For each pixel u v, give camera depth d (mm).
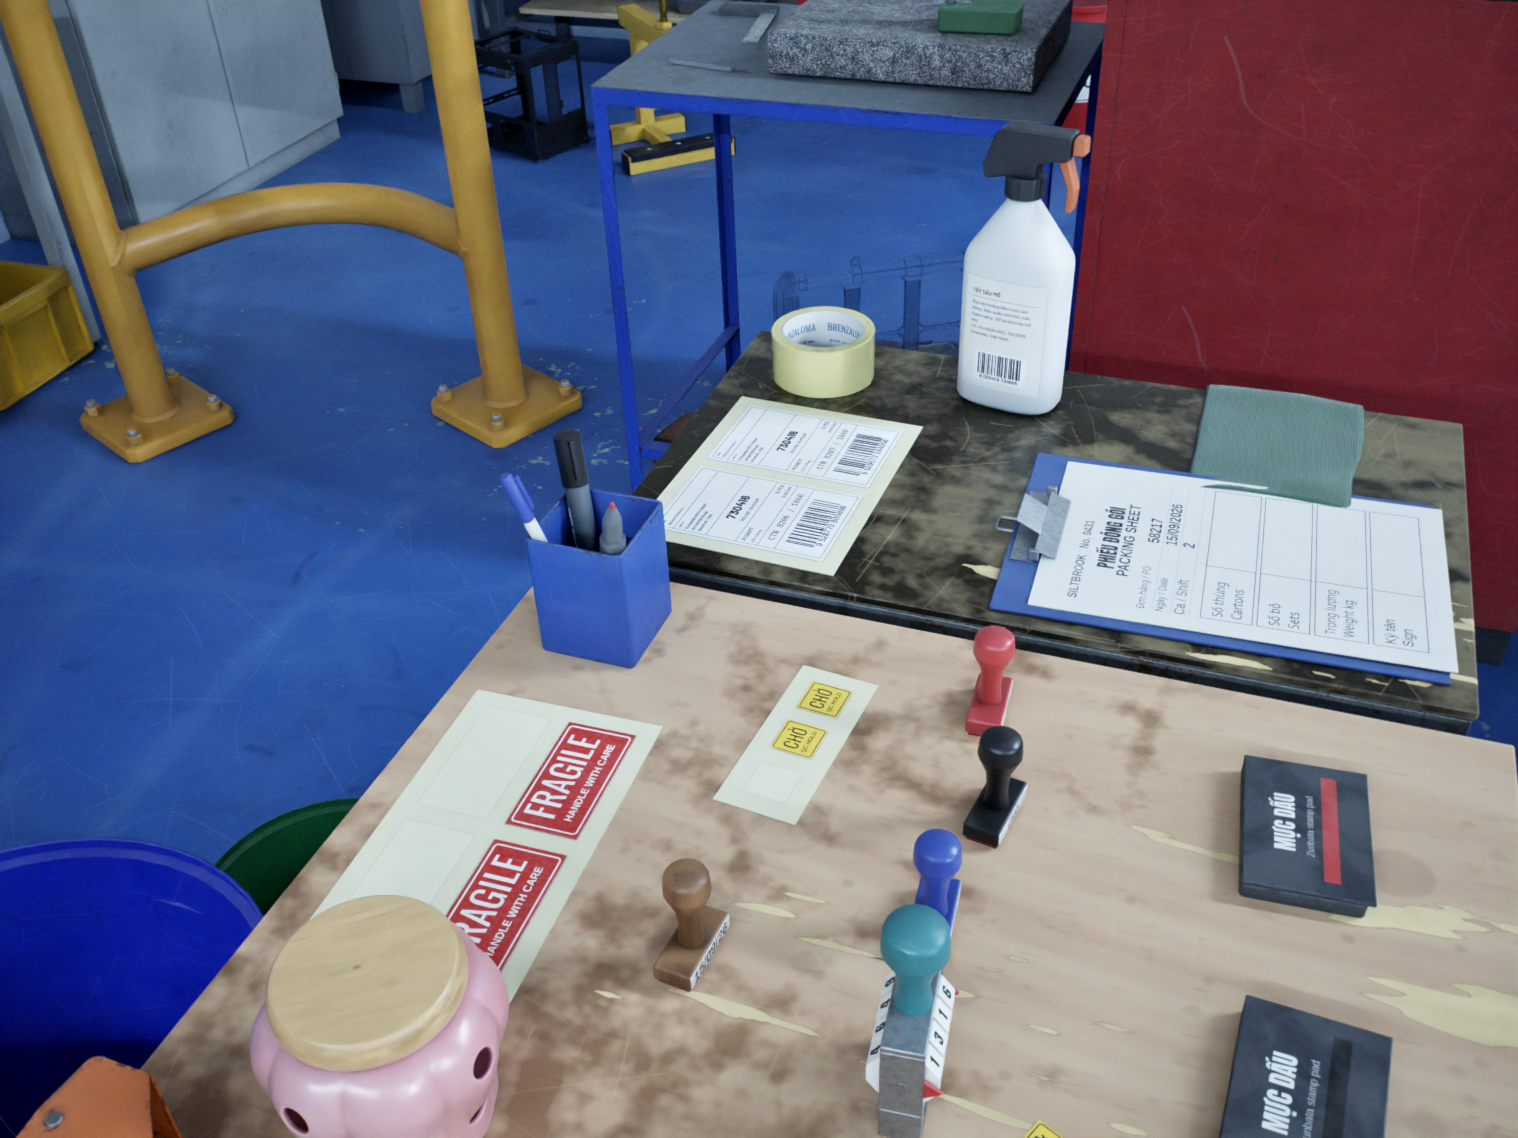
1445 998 774
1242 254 1893
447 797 927
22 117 2887
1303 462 1210
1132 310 1991
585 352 3070
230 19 3702
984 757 853
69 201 2559
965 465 1233
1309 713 962
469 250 2634
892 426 1290
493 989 698
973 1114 728
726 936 827
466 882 867
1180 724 958
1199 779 916
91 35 3289
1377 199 1794
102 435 2800
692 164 3973
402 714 2134
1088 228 1946
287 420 2877
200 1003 803
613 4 4670
